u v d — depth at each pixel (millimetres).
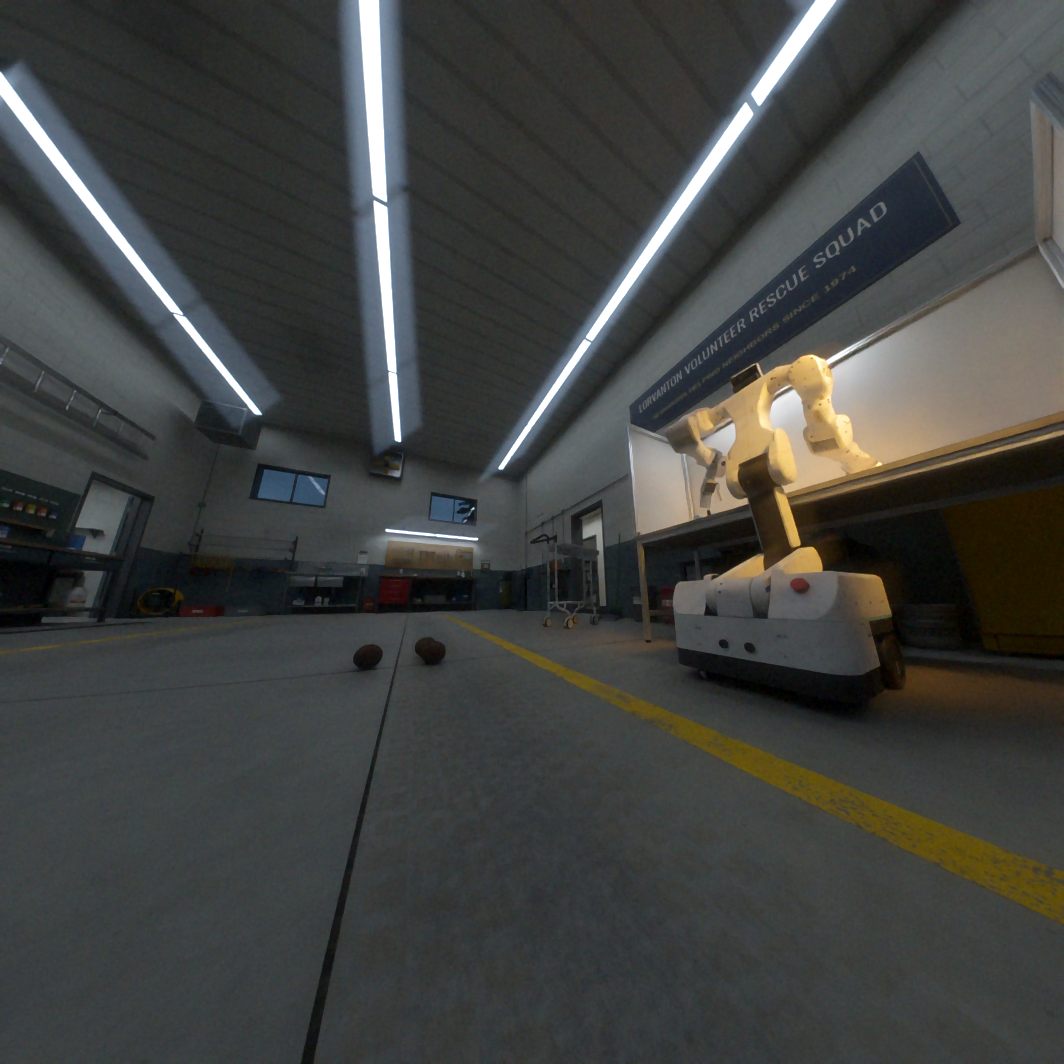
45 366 2843
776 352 2517
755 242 2764
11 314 2610
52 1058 148
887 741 522
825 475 1564
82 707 696
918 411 1264
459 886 271
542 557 6795
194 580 5111
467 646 1702
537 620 3686
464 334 4169
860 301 2014
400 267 3289
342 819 356
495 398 5532
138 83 1962
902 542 1743
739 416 1245
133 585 4225
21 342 2712
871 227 1976
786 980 194
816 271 2274
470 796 401
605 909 249
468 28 1835
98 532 4632
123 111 2082
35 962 193
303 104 2123
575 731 601
